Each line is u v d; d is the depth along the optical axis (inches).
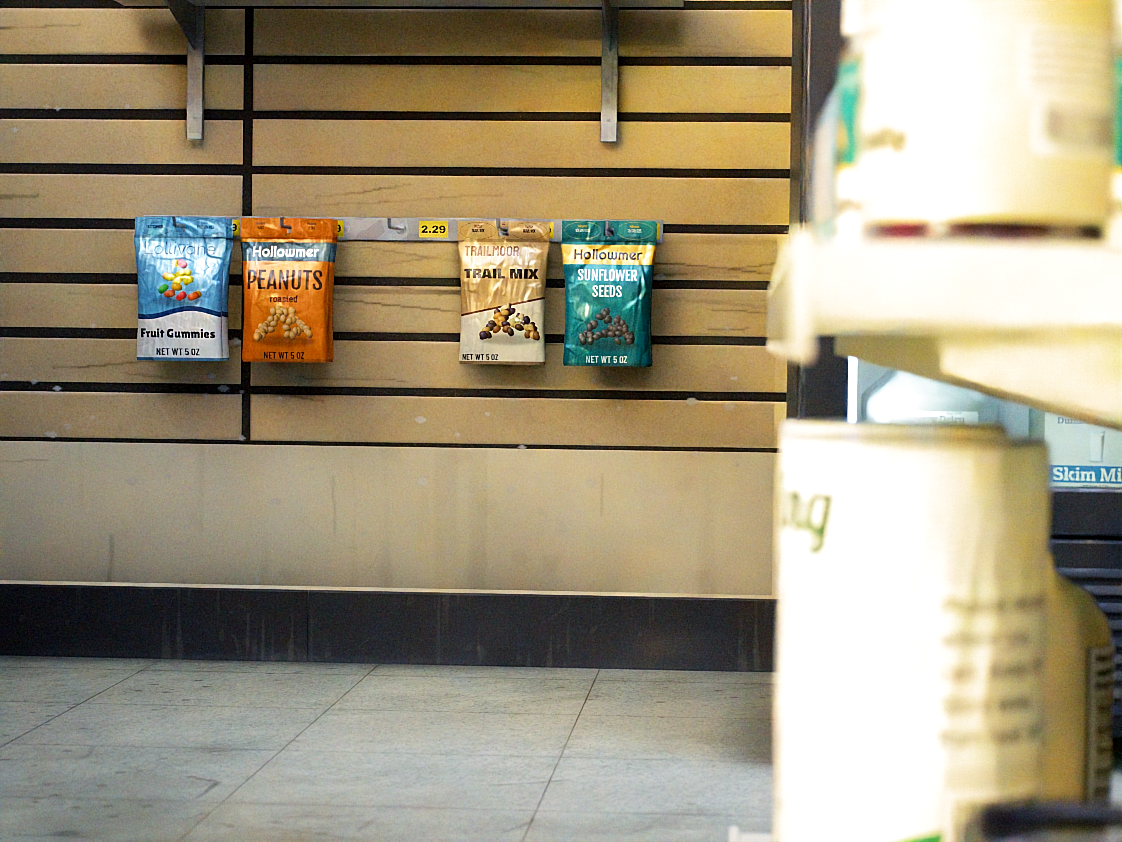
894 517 40.13
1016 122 31.17
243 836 87.64
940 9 31.35
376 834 88.39
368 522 134.65
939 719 40.16
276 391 134.89
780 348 37.66
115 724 112.57
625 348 129.66
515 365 133.81
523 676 130.21
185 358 131.59
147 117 134.97
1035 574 41.04
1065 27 31.30
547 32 133.15
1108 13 31.93
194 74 133.68
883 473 40.18
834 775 40.72
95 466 135.69
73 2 135.09
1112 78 32.16
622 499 133.58
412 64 133.80
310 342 130.92
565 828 89.89
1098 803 27.94
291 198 134.44
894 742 40.23
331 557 134.86
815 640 40.98
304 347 130.98
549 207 133.42
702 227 132.90
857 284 28.37
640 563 133.61
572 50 133.07
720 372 133.00
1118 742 110.90
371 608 134.62
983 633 40.27
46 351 135.76
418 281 134.13
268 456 134.96
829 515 40.72
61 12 135.10
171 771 100.63
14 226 135.70
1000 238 31.30
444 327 134.03
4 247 135.76
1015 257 28.23
